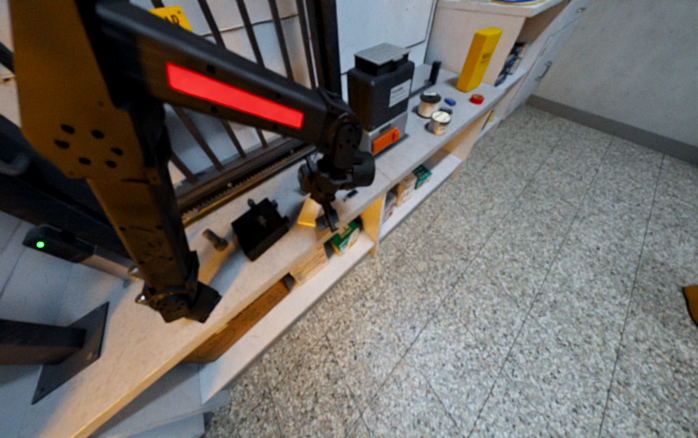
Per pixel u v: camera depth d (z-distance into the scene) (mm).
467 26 920
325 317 862
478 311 840
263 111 187
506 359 737
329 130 234
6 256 390
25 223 443
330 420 668
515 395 677
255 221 460
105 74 119
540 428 628
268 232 439
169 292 282
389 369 740
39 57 103
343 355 775
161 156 193
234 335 649
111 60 124
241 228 450
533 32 1185
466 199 1216
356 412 676
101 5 112
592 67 1460
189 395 571
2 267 378
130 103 138
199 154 626
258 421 677
